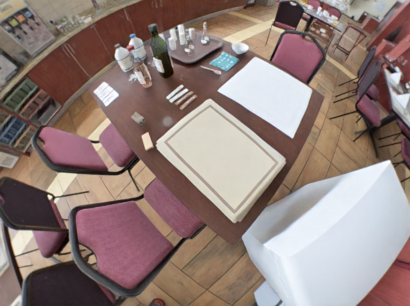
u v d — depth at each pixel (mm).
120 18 1341
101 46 1444
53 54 970
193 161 510
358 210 329
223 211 445
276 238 463
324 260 280
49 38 927
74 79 1425
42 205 555
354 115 1559
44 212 535
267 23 2573
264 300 674
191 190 499
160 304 734
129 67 736
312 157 1316
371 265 242
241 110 622
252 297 825
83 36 1137
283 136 573
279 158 509
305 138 569
